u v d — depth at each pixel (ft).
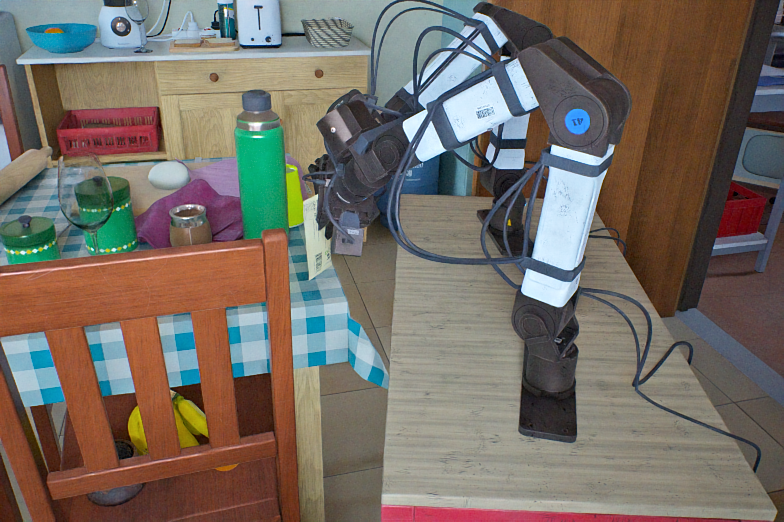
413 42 10.030
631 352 3.171
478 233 4.334
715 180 7.514
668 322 8.098
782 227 10.727
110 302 2.590
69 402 2.815
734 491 2.406
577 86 2.193
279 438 3.243
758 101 7.992
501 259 2.610
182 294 2.666
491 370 3.020
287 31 9.488
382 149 2.751
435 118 2.586
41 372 3.336
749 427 6.433
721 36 6.587
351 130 2.892
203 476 3.785
